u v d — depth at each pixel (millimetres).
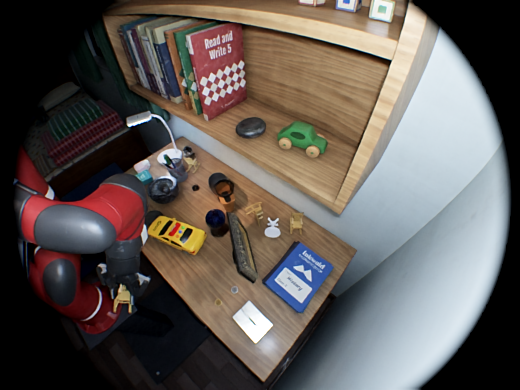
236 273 803
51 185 1513
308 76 527
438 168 457
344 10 297
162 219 885
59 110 2189
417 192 533
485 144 354
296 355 1151
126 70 771
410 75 240
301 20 257
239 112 664
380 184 600
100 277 489
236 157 1060
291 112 641
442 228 436
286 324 696
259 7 303
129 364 1170
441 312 252
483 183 346
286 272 775
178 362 1186
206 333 1289
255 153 549
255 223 931
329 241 875
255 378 1149
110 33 647
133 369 1154
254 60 603
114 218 323
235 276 796
